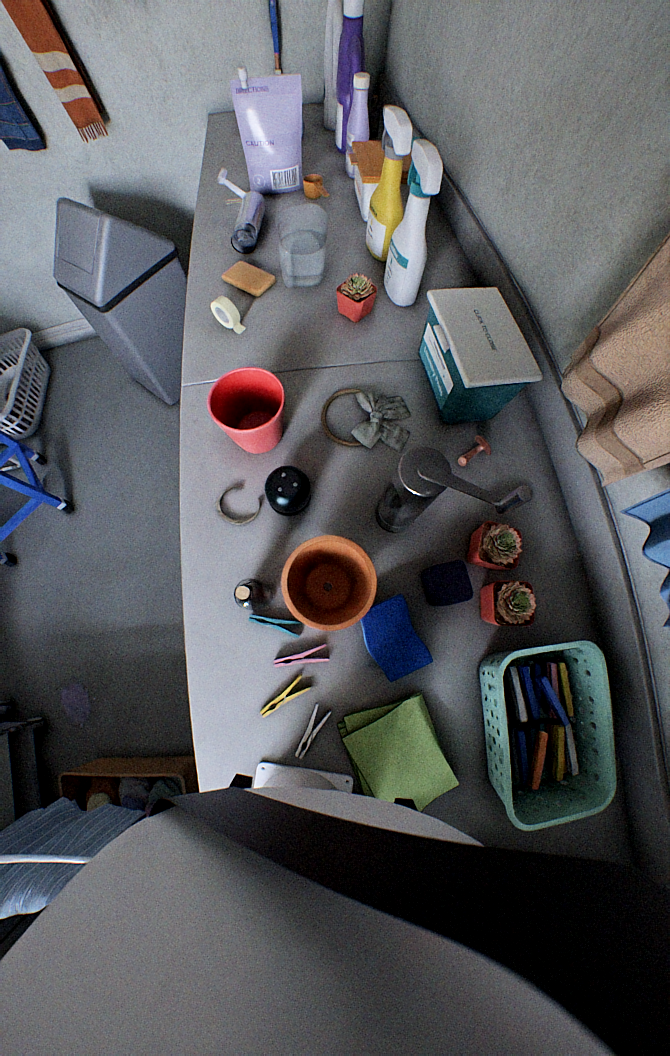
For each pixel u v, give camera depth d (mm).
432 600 433
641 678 369
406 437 524
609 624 426
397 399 539
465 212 599
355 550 379
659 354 244
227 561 474
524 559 476
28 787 1031
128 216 1152
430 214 684
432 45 570
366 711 415
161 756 1185
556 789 364
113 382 1621
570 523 490
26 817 743
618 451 303
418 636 449
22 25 670
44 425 1561
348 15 555
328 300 601
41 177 930
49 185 957
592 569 453
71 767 1158
